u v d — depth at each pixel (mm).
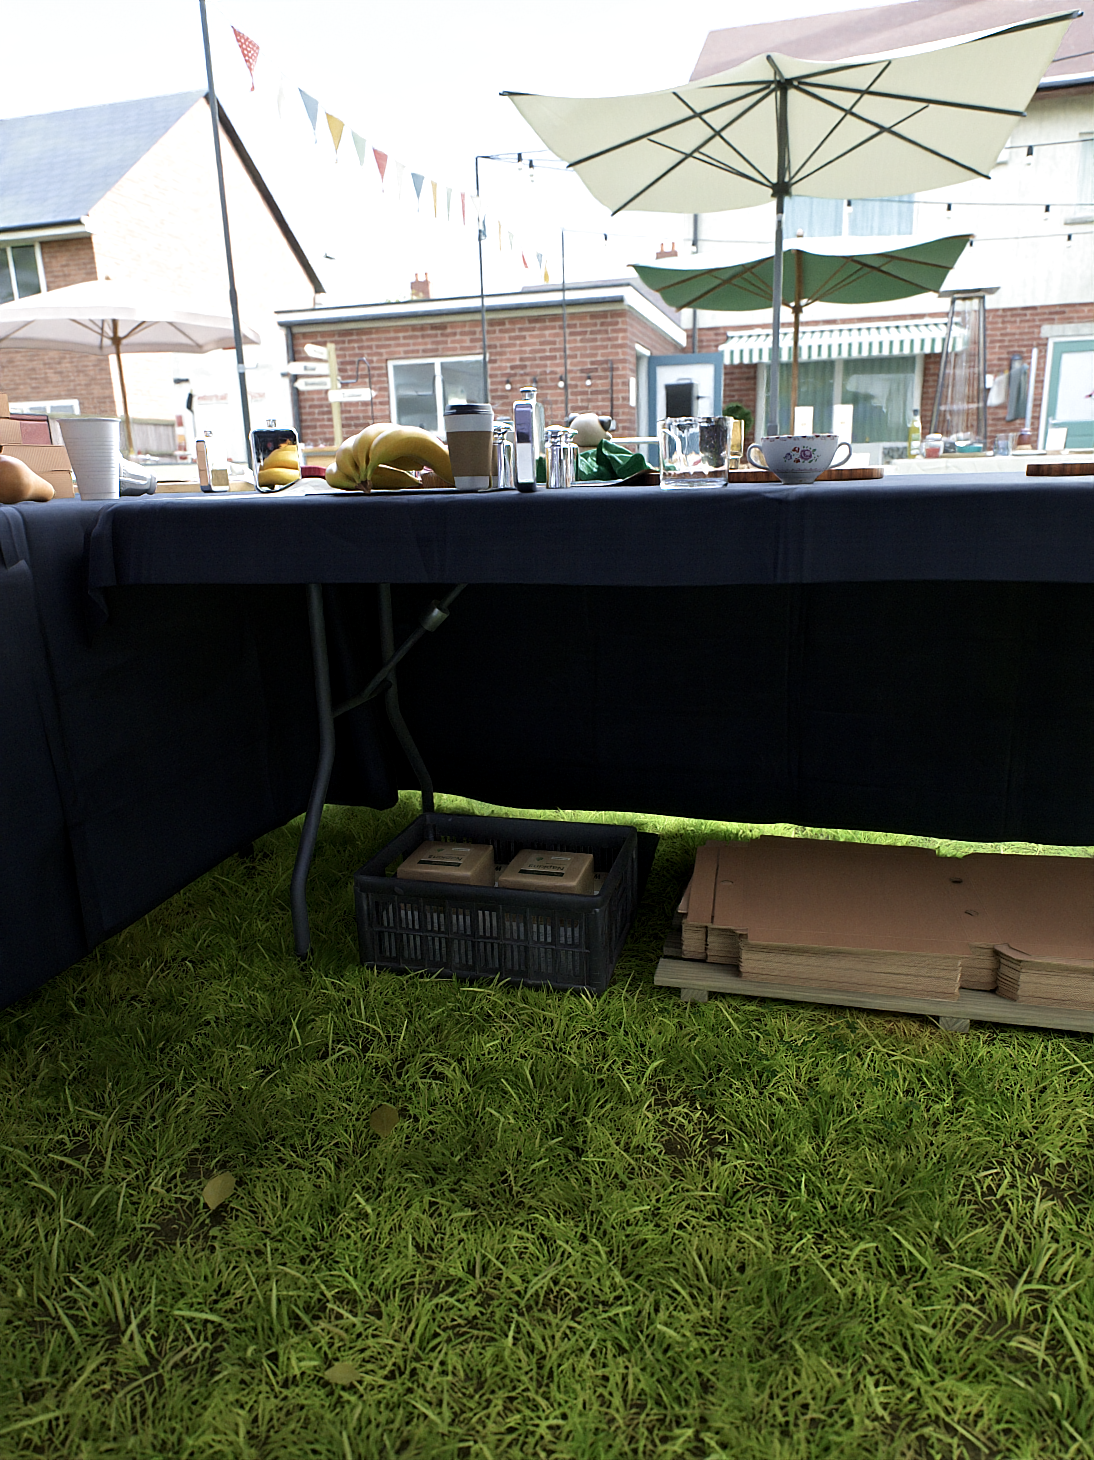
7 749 1250
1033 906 1472
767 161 4952
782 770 2028
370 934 1530
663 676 2018
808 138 4746
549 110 3924
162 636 1518
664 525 1113
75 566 1354
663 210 5454
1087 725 1840
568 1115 1162
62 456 1743
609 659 2036
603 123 4150
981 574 1036
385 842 2065
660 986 1490
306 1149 1152
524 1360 872
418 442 1269
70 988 1516
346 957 1583
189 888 1854
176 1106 1238
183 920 1720
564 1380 837
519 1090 1247
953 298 8391
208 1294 938
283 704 1846
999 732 1879
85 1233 1010
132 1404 841
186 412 13271
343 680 1975
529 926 1454
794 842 1745
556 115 3969
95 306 7681
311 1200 1041
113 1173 1111
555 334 10344
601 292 10061
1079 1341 851
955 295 8368
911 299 12850
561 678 2075
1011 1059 1271
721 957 1477
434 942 1505
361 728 1984
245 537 1253
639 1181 1049
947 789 1928
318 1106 1202
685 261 6111
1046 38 3401
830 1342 874
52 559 1315
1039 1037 1332
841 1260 956
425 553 1194
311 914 1720
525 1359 863
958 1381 837
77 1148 1166
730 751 2033
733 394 13764
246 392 4195
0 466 1354
